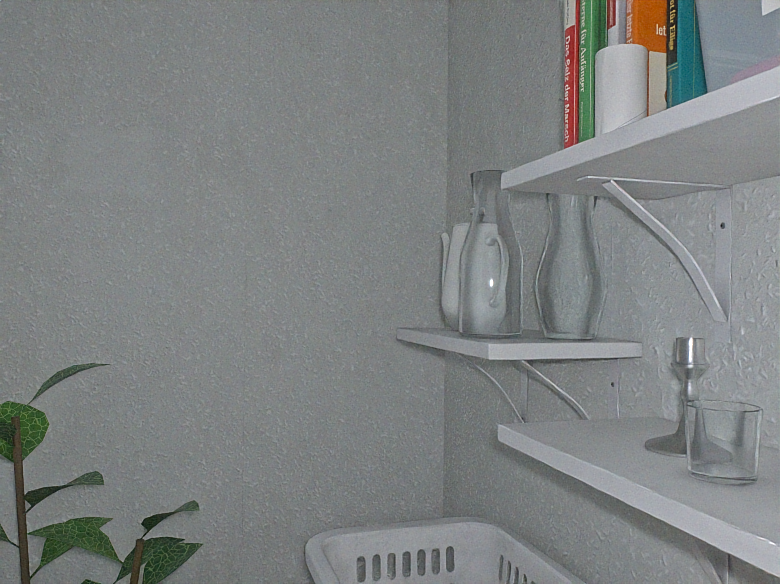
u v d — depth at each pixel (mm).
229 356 1552
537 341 933
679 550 875
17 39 1427
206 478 1537
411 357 1679
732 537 478
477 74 1528
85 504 1463
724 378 805
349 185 1635
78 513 1459
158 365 1507
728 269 794
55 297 1447
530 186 819
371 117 1651
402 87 1674
